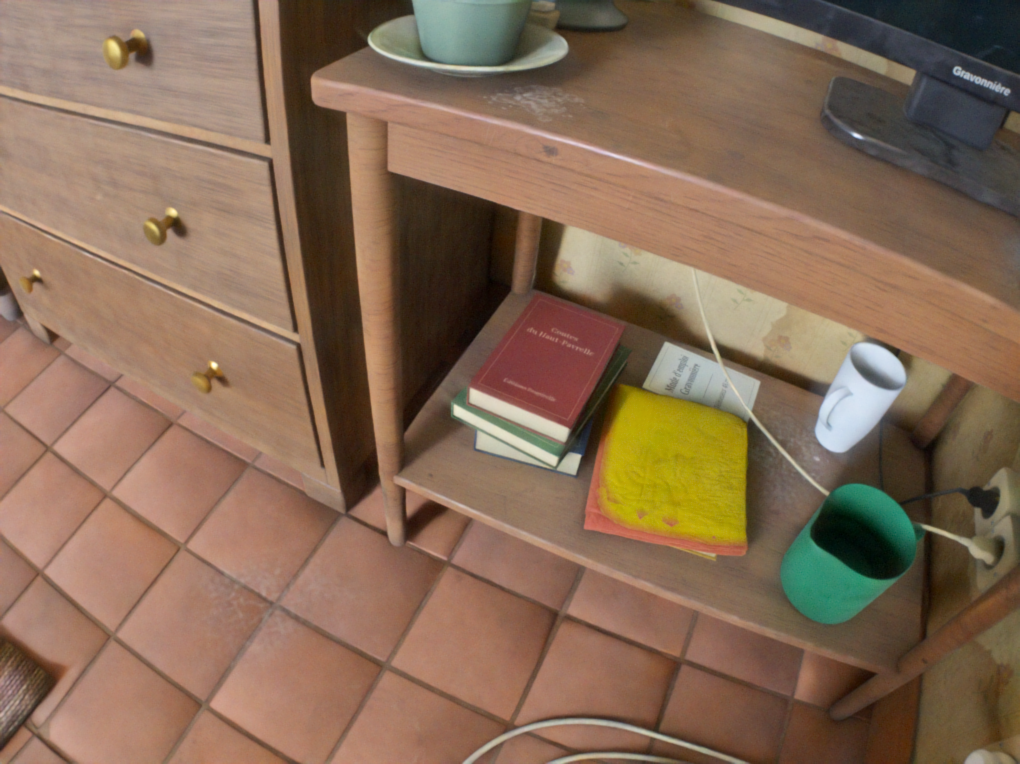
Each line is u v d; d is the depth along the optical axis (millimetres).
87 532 792
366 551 841
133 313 769
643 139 366
